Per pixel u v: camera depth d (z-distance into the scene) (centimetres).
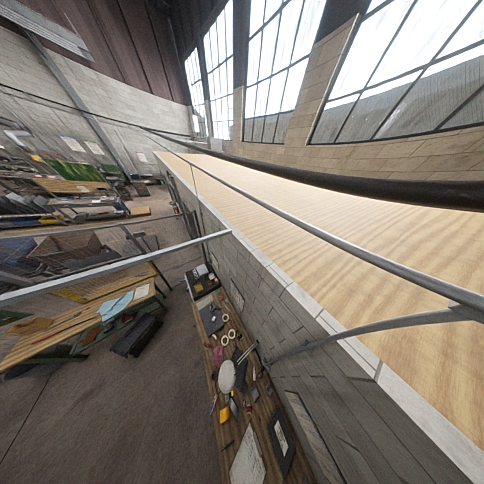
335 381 73.6
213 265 290.5
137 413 218.1
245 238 120.1
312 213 173.6
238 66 513.9
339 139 324.3
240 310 207.9
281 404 167.5
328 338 61.3
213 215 159.3
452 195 24.5
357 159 298.8
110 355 260.3
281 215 57.1
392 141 264.3
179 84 919.1
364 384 60.0
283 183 302.2
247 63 479.9
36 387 246.4
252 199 71.6
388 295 83.1
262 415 161.7
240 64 504.8
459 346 69.0
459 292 30.2
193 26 672.1
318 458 125.7
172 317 300.8
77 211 648.6
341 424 83.7
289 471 147.7
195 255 459.6
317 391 91.9
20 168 777.7
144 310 285.9
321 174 36.8
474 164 229.4
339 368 67.5
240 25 475.3
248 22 450.0
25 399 240.5
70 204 527.8
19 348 206.3
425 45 247.7
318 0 326.2
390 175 273.5
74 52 703.4
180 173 318.9
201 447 201.2
